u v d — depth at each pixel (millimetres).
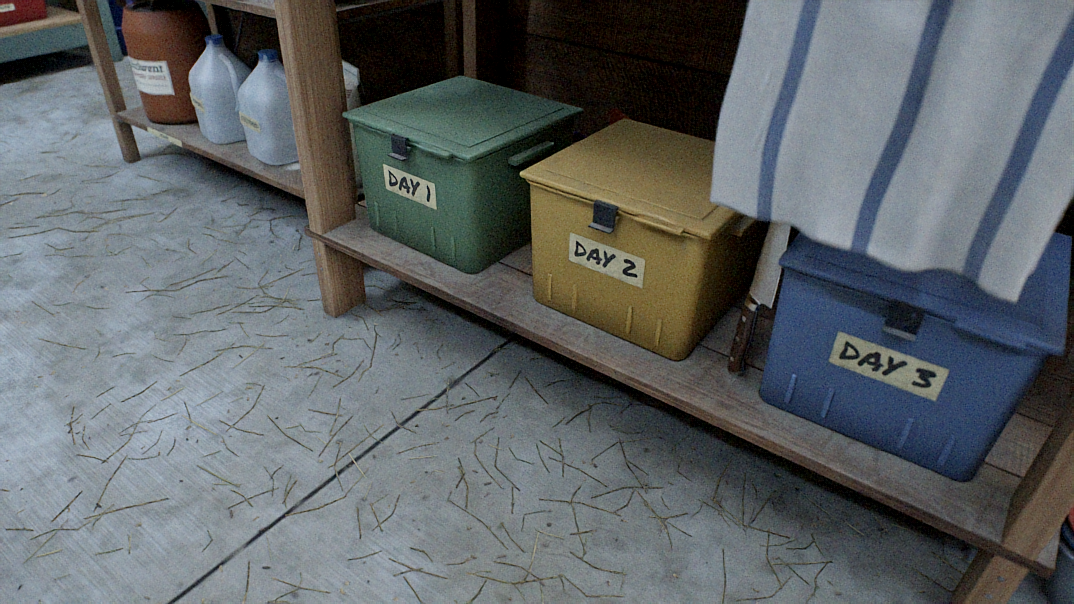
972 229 616
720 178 733
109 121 2417
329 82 1261
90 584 957
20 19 2734
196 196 1950
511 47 1612
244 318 1481
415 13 1737
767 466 1173
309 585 968
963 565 1019
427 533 1046
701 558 1022
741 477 1152
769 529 1064
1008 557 810
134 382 1305
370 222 1386
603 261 1063
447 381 1332
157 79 1874
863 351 874
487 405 1280
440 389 1313
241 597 950
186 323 1461
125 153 2107
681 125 1445
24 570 970
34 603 929
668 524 1071
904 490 875
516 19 1571
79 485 1099
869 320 850
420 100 1325
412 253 1326
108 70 1976
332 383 1318
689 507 1099
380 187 1311
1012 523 796
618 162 1104
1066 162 540
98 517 1050
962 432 850
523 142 1209
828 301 869
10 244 1710
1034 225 573
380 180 1301
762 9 631
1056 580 939
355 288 1505
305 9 1168
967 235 622
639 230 996
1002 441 951
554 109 1301
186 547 1012
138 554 999
